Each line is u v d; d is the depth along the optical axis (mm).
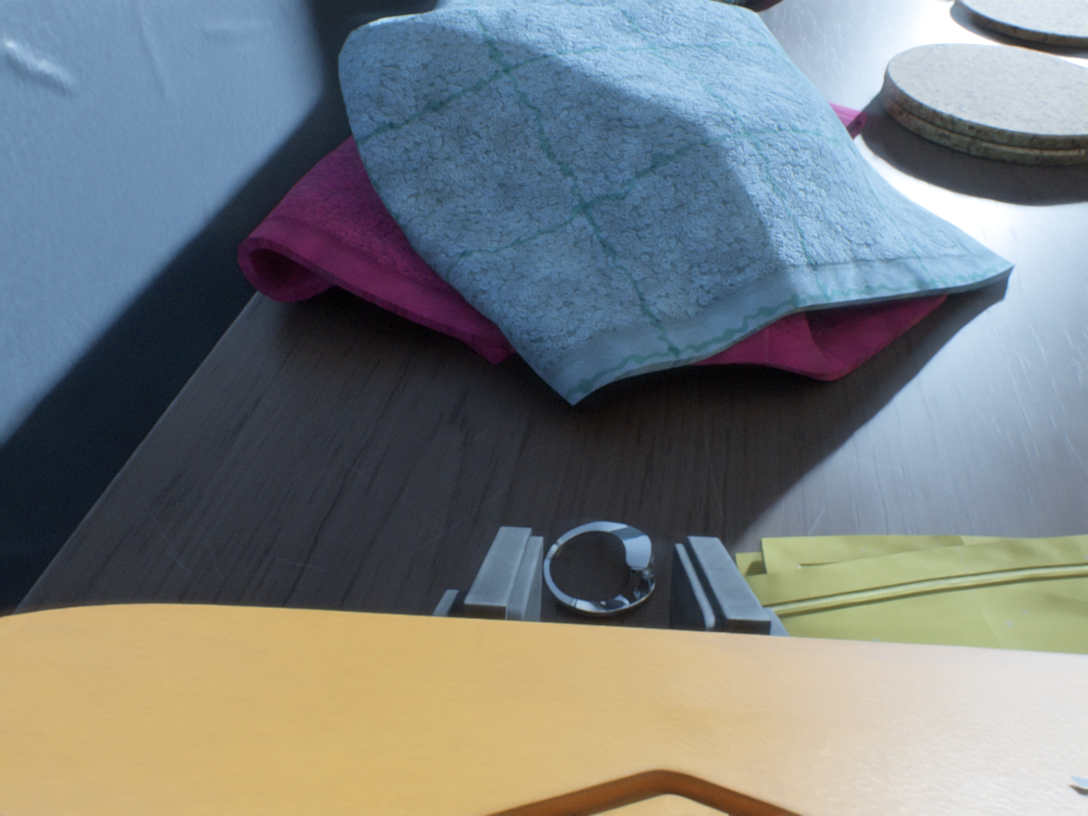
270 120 445
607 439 185
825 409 192
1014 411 191
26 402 294
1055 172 282
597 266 193
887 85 319
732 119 200
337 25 513
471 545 163
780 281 180
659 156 194
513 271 194
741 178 190
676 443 184
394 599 154
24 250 284
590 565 159
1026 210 262
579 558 161
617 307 185
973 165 286
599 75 205
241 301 439
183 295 385
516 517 169
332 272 202
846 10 417
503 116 206
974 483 174
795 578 146
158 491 174
